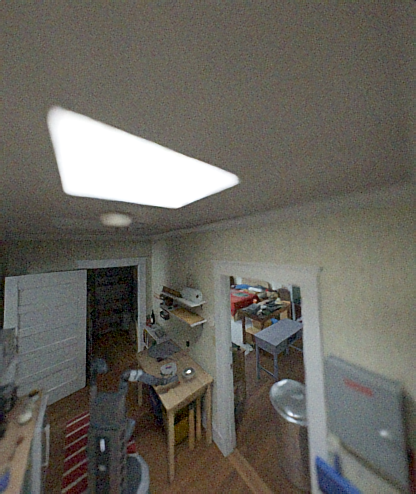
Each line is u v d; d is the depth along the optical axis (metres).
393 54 0.272
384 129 0.452
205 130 0.435
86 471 1.785
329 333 1.141
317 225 1.205
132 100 0.341
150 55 0.263
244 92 0.331
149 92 0.325
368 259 0.993
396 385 0.870
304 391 1.845
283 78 0.305
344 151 0.554
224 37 0.243
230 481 1.680
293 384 1.943
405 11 0.221
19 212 1.253
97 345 4.163
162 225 2.178
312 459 1.196
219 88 0.321
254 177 0.742
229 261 1.845
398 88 0.332
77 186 0.862
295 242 1.325
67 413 2.436
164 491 1.624
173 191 1.212
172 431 1.713
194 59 0.270
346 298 1.071
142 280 3.657
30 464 1.280
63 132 0.577
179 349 2.642
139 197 1.056
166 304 2.784
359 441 0.939
